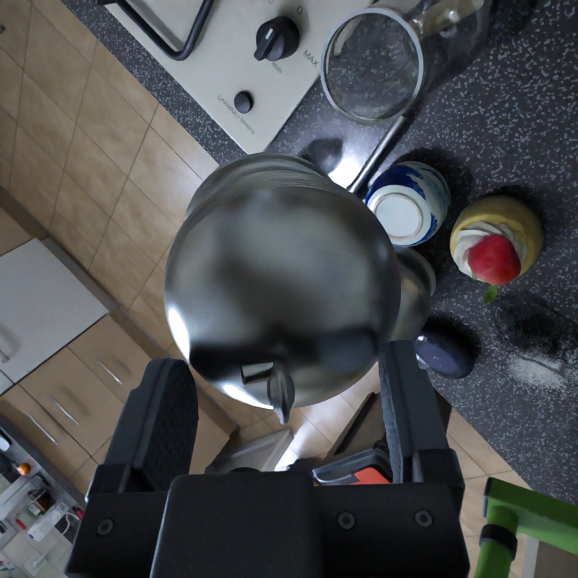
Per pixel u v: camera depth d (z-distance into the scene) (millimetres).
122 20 541
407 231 451
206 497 97
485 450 1878
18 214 2762
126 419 152
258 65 482
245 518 93
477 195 444
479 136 415
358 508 112
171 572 87
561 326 470
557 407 524
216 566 87
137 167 2055
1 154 2595
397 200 439
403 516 109
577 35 343
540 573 1266
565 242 425
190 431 180
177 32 511
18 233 2642
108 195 2279
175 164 1921
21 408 2255
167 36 521
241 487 98
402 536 106
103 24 568
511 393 547
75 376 2447
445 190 443
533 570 1262
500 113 396
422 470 122
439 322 546
